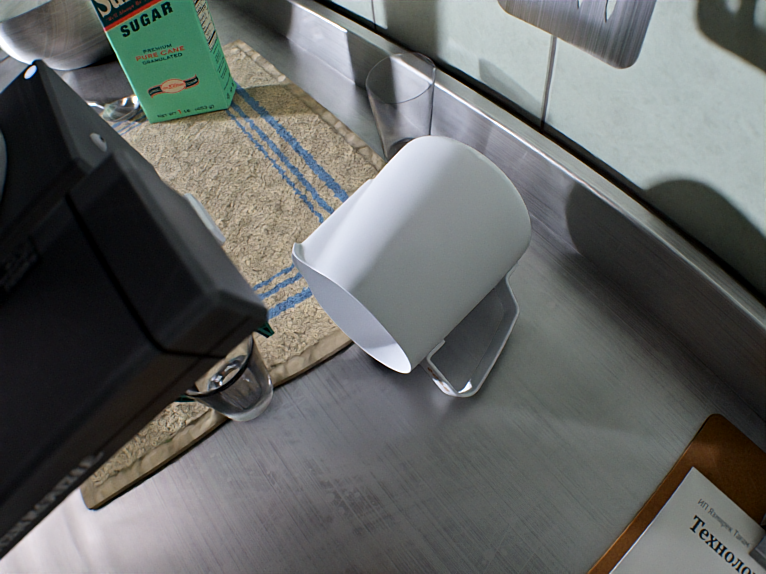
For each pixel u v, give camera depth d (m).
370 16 0.420
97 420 0.061
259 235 0.357
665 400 0.268
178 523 0.249
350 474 0.262
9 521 0.064
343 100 0.449
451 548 0.235
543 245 0.338
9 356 0.059
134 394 0.065
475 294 0.256
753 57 0.177
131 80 0.408
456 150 0.252
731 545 0.212
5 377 0.059
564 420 0.268
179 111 0.444
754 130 0.197
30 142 0.096
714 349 0.263
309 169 0.392
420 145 0.264
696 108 0.219
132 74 0.402
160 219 0.063
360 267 0.232
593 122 0.287
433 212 0.239
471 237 0.242
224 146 0.421
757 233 0.226
